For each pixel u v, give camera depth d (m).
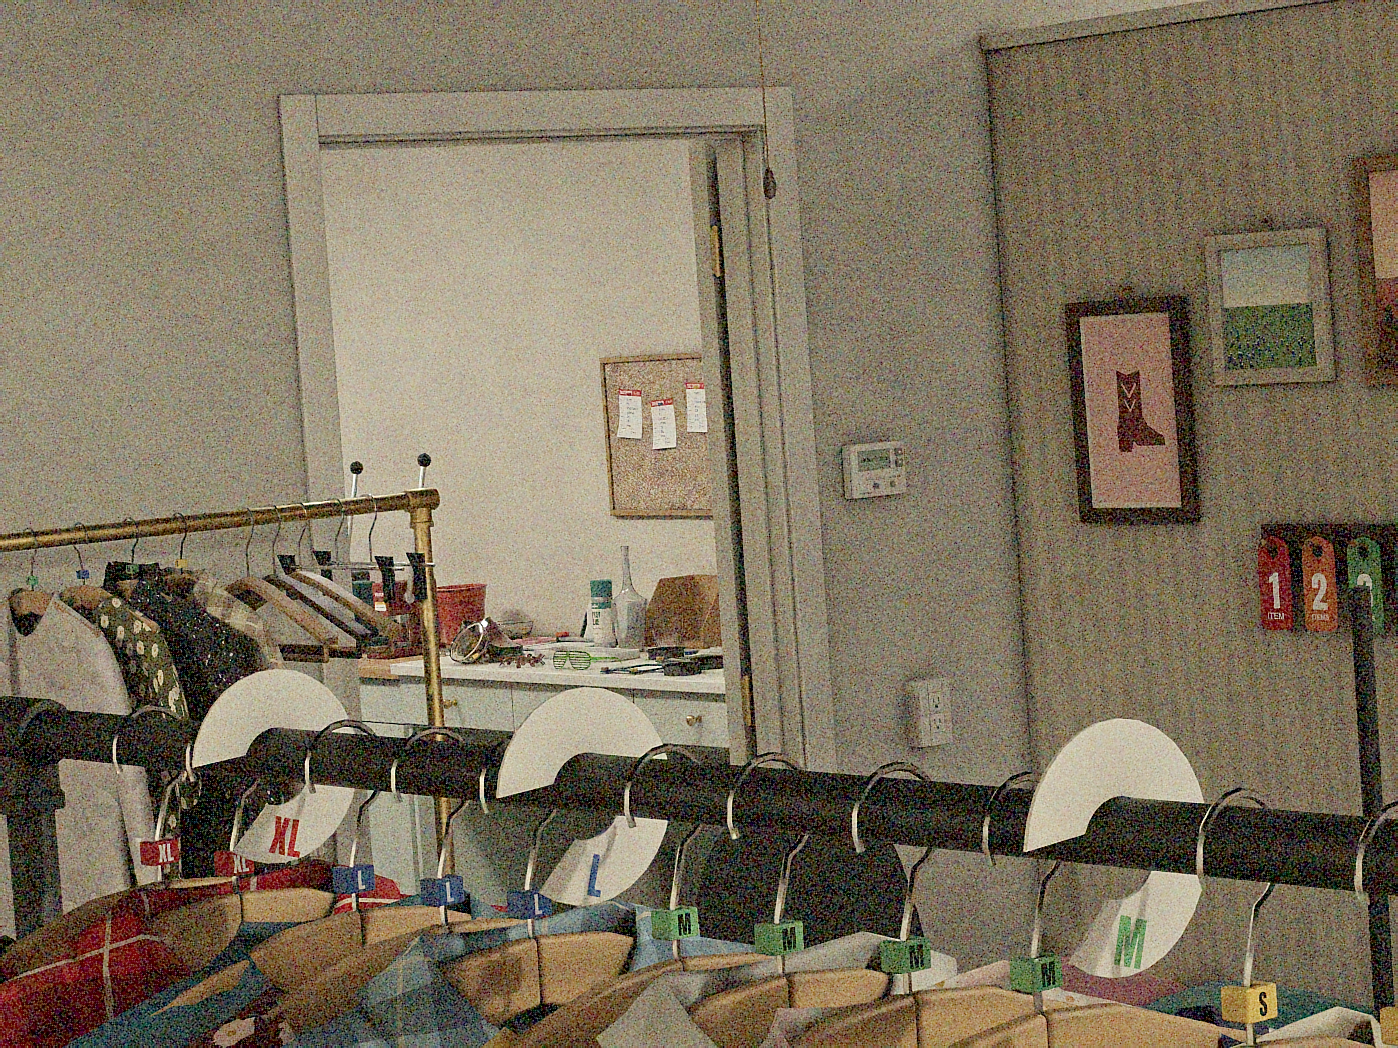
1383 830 1.168
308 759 1.639
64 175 5.430
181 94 5.559
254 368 5.644
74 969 1.677
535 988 1.546
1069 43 6.481
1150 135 6.348
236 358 5.623
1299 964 6.251
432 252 10.309
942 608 6.583
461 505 10.310
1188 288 6.311
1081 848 1.270
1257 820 1.210
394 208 10.436
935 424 6.572
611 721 1.517
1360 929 6.137
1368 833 1.161
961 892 6.613
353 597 5.169
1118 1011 1.332
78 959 1.679
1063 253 6.540
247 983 1.611
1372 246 5.964
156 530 5.076
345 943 1.646
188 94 5.567
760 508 6.375
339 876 1.651
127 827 4.779
